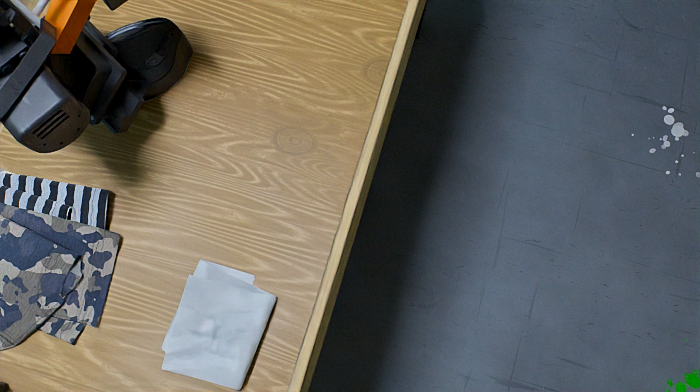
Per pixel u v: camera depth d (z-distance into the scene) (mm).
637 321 1411
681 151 1516
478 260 1445
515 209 1476
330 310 1197
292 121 675
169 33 638
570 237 1459
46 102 474
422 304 1418
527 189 1489
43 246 602
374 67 691
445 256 1446
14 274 599
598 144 1519
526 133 1525
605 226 1467
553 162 1506
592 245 1455
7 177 627
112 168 660
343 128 673
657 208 1479
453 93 1551
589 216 1473
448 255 1447
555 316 1413
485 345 1396
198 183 656
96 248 624
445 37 1590
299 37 700
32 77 478
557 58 1577
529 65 1572
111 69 579
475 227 1464
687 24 1606
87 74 581
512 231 1462
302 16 707
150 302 624
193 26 703
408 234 1459
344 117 676
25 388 602
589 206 1479
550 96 1550
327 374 1378
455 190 1487
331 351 1391
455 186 1490
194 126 673
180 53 658
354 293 1424
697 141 1523
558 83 1560
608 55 1581
